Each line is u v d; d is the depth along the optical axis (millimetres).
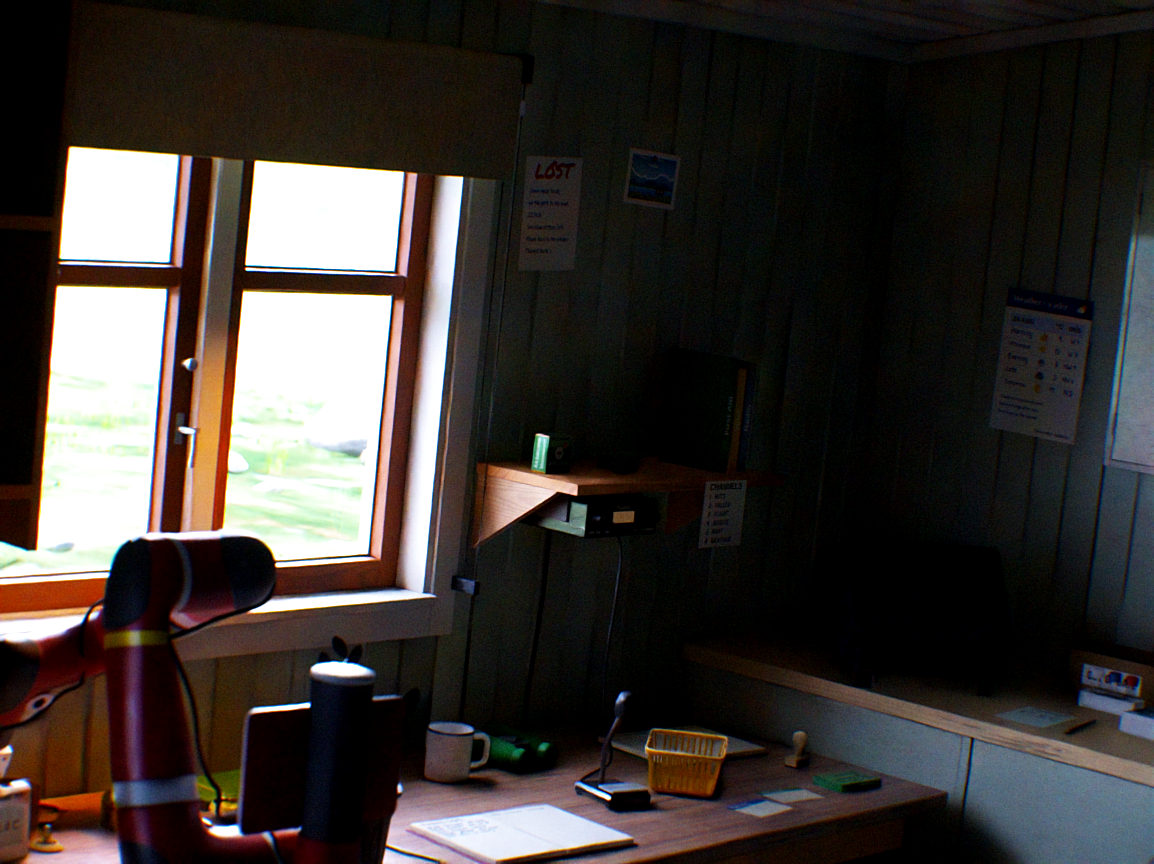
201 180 4040
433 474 4438
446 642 4527
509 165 4360
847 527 5382
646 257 4765
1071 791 4395
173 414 4073
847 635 4684
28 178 3479
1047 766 4429
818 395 5233
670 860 3949
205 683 4120
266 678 4218
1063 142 5033
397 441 4456
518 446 4596
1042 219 5072
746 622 5172
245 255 4133
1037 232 5081
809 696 4796
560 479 4387
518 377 4558
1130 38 4919
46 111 3448
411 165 4189
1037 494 5093
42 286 3458
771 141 4989
